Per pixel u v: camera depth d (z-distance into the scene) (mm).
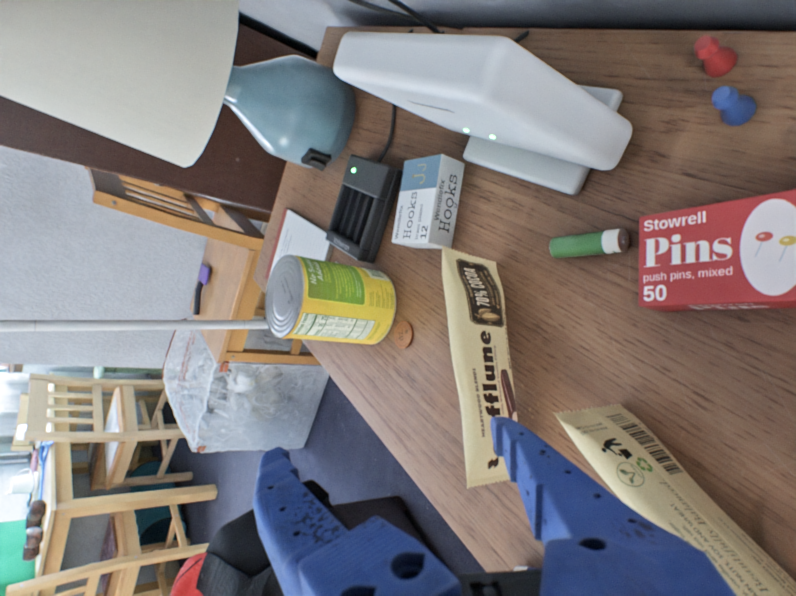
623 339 301
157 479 2839
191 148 492
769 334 244
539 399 342
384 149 516
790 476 231
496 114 248
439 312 431
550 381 337
